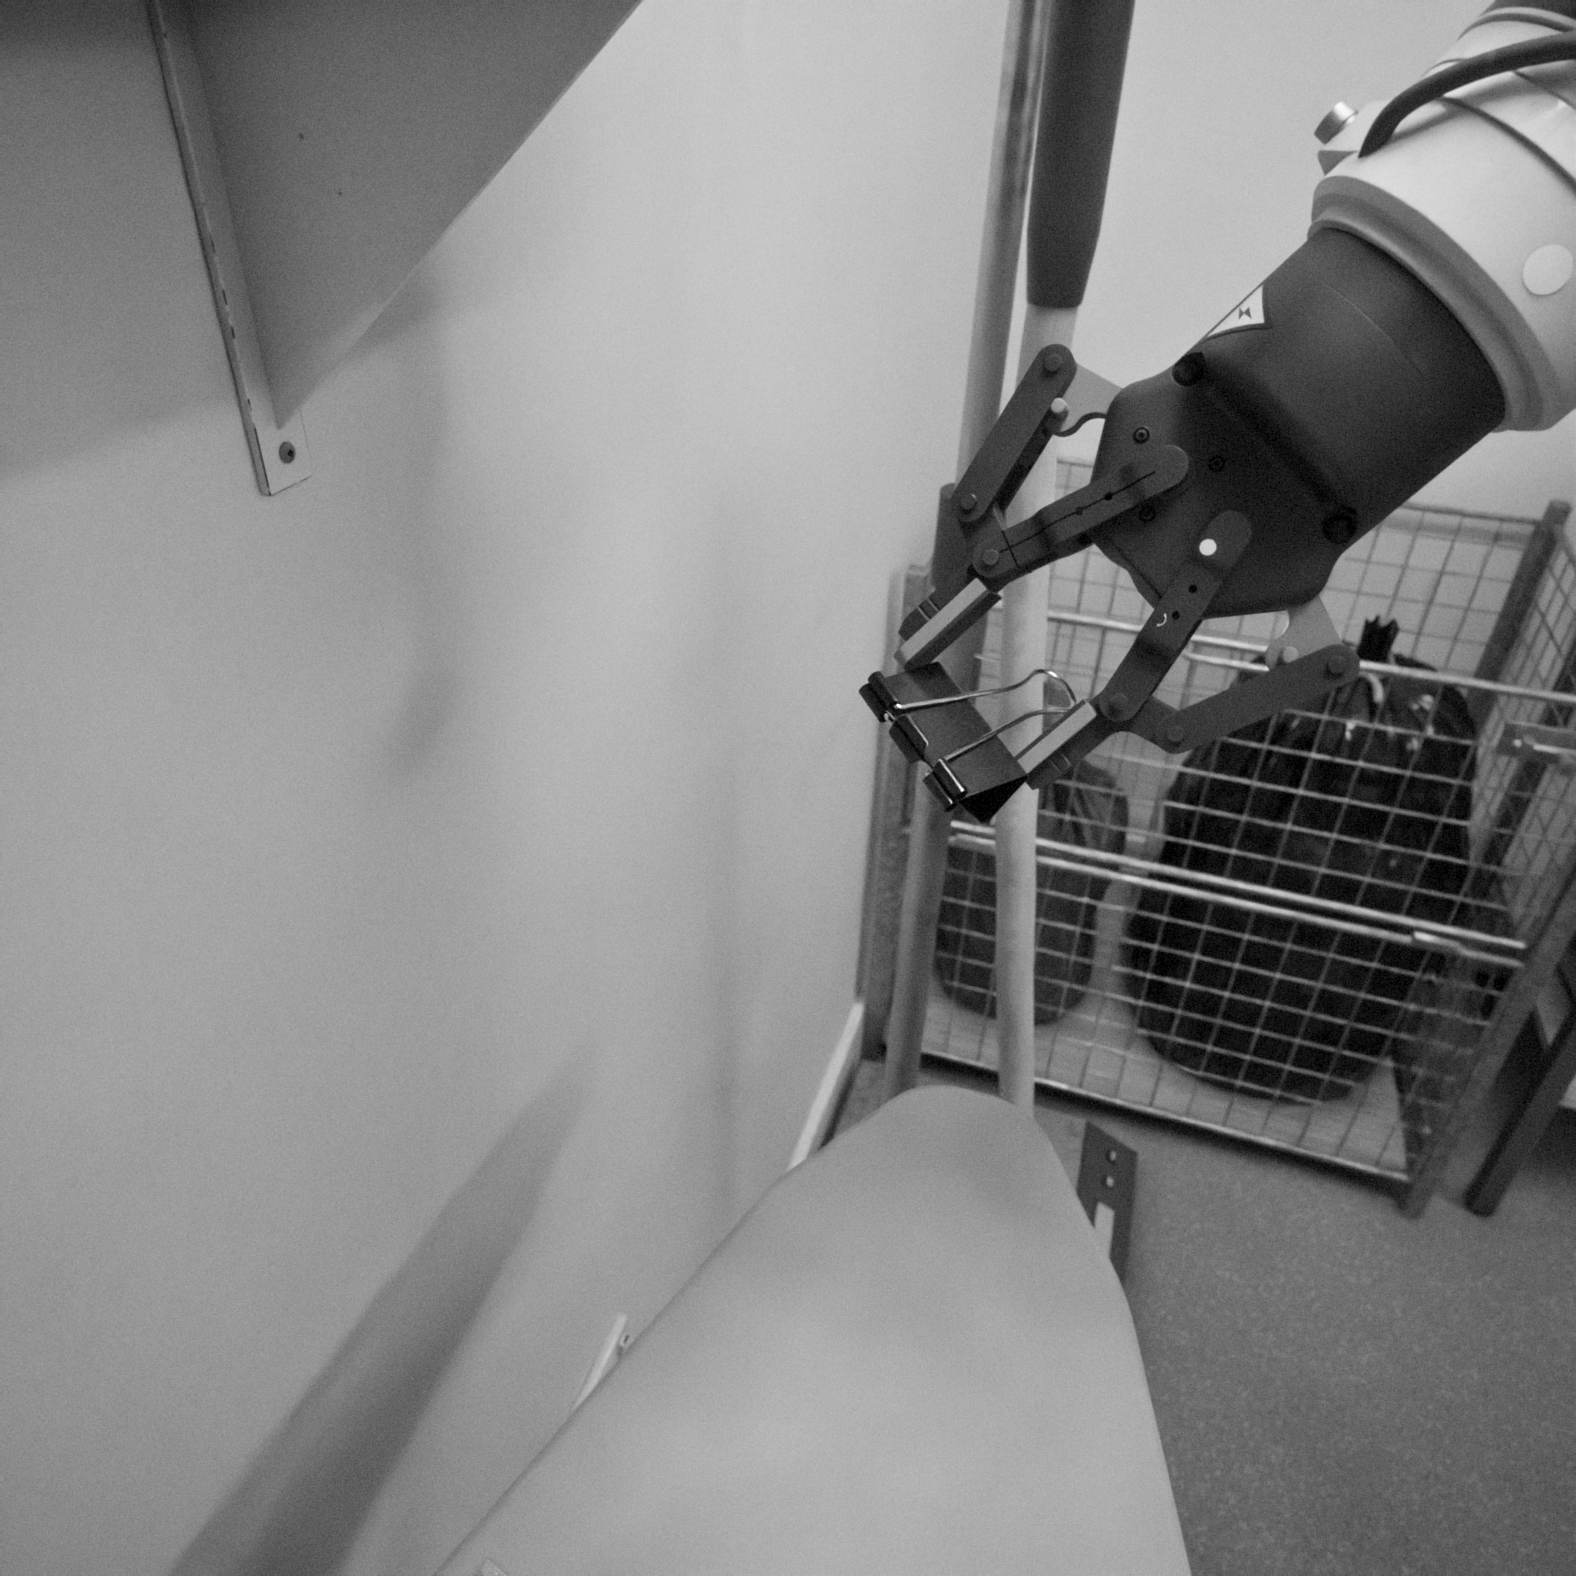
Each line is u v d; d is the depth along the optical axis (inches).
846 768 52.51
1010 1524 16.80
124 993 14.06
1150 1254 60.03
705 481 28.92
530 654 22.09
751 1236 20.63
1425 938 53.21
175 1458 16.77
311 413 15.13
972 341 24.96
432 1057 21.59
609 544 24.41
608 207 21.50
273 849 16.14
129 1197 14.83
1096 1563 16.41
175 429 13.10
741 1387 18.37
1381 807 50.90
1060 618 51.10
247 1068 16.55
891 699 14.15
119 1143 14.48
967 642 28.61
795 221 31.40
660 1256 39.24
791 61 28.78
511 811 22.62
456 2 11.02
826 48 31.00
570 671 23.86
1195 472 13.28
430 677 19.00
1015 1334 19.23
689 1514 16.80
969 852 64.84
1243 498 13.12
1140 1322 56.88
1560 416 12.05
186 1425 16.86
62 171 11.21
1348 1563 48.20
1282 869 56.74
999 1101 23.40
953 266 52.84
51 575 11.97
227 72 12.13
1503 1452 52.14
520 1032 25.05
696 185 24.95
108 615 12.74
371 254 12.69
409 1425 23.74
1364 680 57.08
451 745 20.04
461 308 17.79
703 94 24.39
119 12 11.44
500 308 18.80
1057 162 19.47
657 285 24.12
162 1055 14.89
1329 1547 48.69
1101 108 18.96
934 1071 70.03
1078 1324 19.40
